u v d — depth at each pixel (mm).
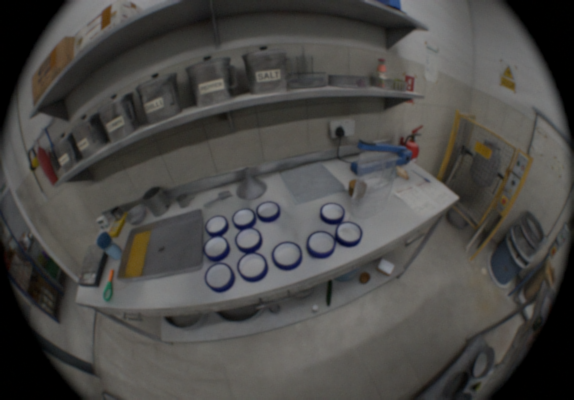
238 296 443
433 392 266
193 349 849
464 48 709
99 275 420
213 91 497
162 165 753
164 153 725
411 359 632
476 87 955
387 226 587
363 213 654
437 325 756
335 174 882
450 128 1247
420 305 944
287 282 472
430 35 646
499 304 533
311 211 693
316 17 551
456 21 523
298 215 683
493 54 479
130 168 690
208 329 882
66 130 389
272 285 468
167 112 487
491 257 930
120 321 507
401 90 651
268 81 532
